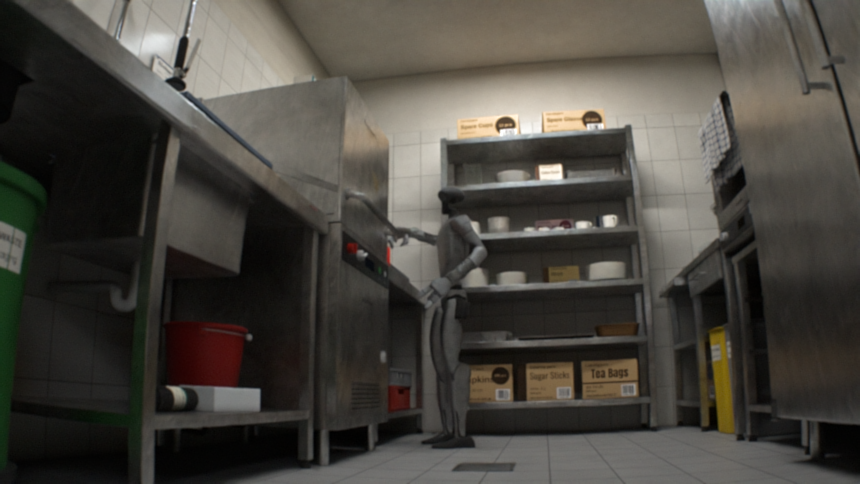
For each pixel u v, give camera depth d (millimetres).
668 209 3549
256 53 3019
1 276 838
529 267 3665
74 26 838
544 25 3570
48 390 1517
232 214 1616
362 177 2351
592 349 3452
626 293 3439
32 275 1496
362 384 2177
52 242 1309
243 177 1480
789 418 1446
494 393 3219
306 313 1918
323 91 2214
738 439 2091
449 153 3735
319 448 1899
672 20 3410
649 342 3046
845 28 959
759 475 1279
